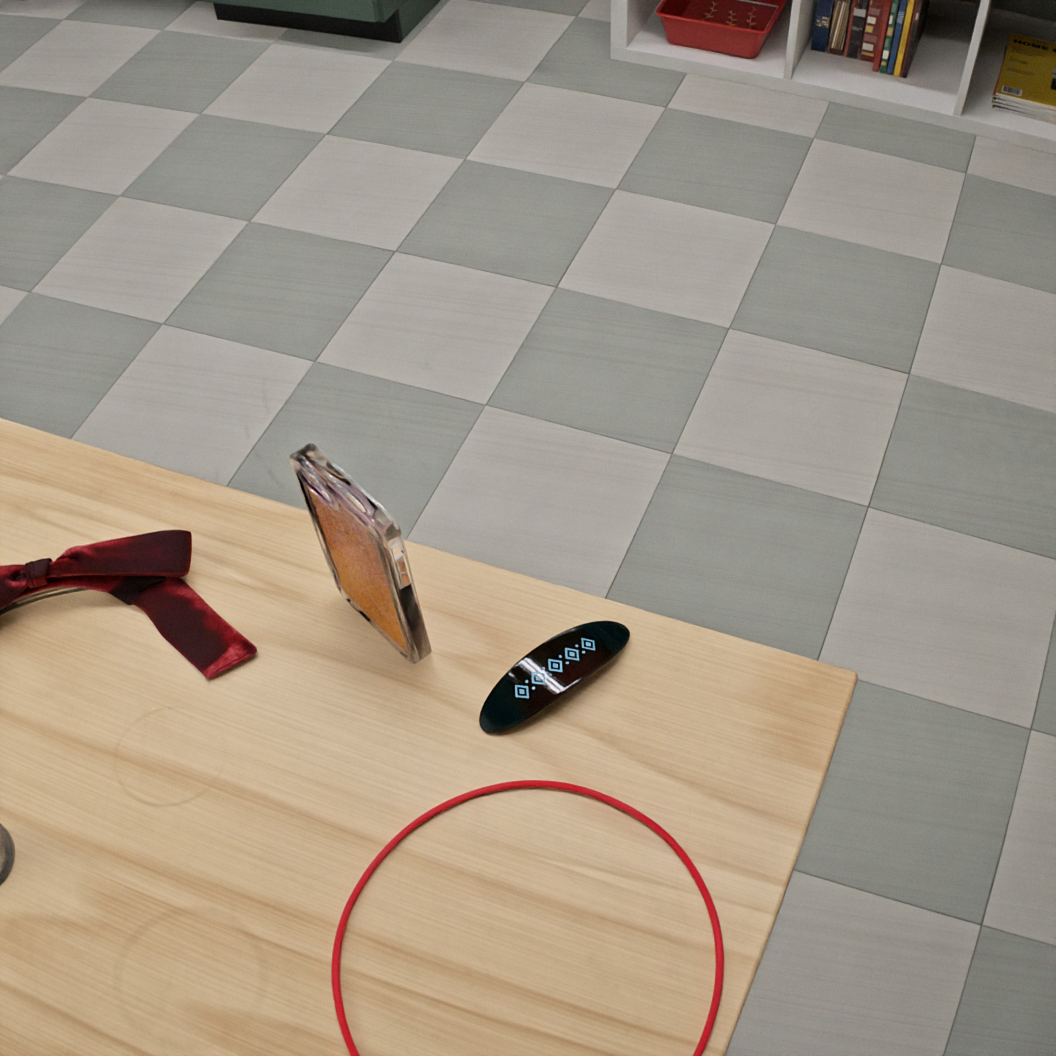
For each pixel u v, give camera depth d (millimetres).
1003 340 1977
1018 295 2040
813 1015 1361
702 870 584
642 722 633
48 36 2710
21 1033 544
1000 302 2031
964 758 1545
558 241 2156
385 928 573
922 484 1808
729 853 588
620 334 2013
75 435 1939
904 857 1470
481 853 594
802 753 618
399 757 627
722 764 617
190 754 632
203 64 2574
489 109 2407
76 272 2177
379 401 1949
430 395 1951
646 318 2033
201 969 563
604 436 1887
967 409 1891
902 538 1752
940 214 2171
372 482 1854
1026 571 1709
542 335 2019
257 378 1991
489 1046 537
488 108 2410
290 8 2502
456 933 571
